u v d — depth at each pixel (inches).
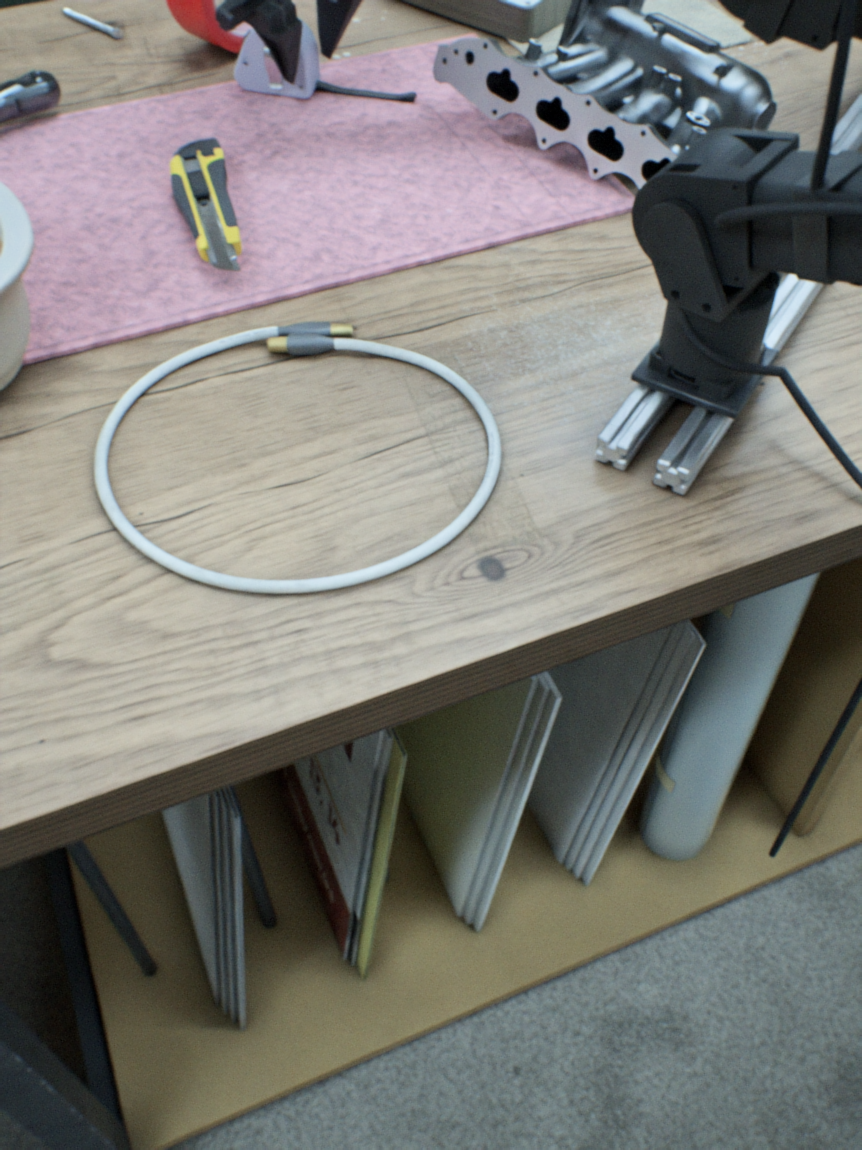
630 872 50.27
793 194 20.81
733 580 23.96
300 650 22.30
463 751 43.63
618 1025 50.73
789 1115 48.20
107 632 22.64
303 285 30.06
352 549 24.05
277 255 30.99
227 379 27.79
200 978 47.30
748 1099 48.63
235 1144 47.63
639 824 51.42
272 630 22.63
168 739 20.97
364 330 29.03
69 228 31.94
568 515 24.66
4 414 27.00
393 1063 49.73
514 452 25.99
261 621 22.79
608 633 23.46
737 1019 50.86
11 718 21.30
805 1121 48.04
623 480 25.36
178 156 33.12
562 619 22.76
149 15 41.52
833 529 24.32
